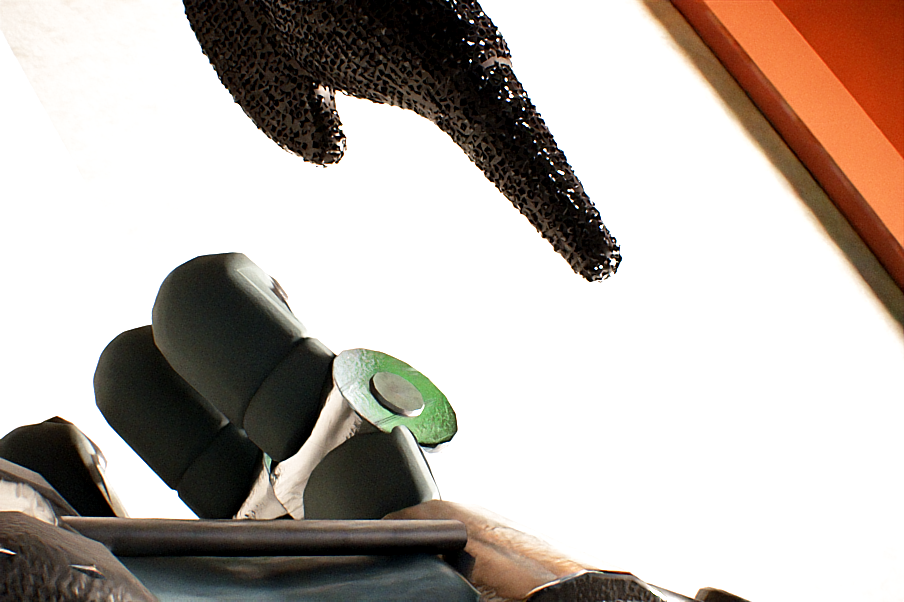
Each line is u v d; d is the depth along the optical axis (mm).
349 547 70
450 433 129
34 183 311
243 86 316
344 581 68
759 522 379
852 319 475
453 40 274
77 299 295
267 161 364
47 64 343
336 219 364
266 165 363
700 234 455
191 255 329
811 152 519
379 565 71
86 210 318
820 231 501
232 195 349
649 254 432
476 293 376
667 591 84
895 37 681
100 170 330
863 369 458
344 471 120
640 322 407
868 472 423
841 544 393
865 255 509
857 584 385
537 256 400
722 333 426
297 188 364
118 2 372
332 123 305
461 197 399
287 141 309
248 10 313
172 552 65
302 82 305
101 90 347
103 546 57
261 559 71
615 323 400
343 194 372
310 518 122
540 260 400
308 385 127
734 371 417
